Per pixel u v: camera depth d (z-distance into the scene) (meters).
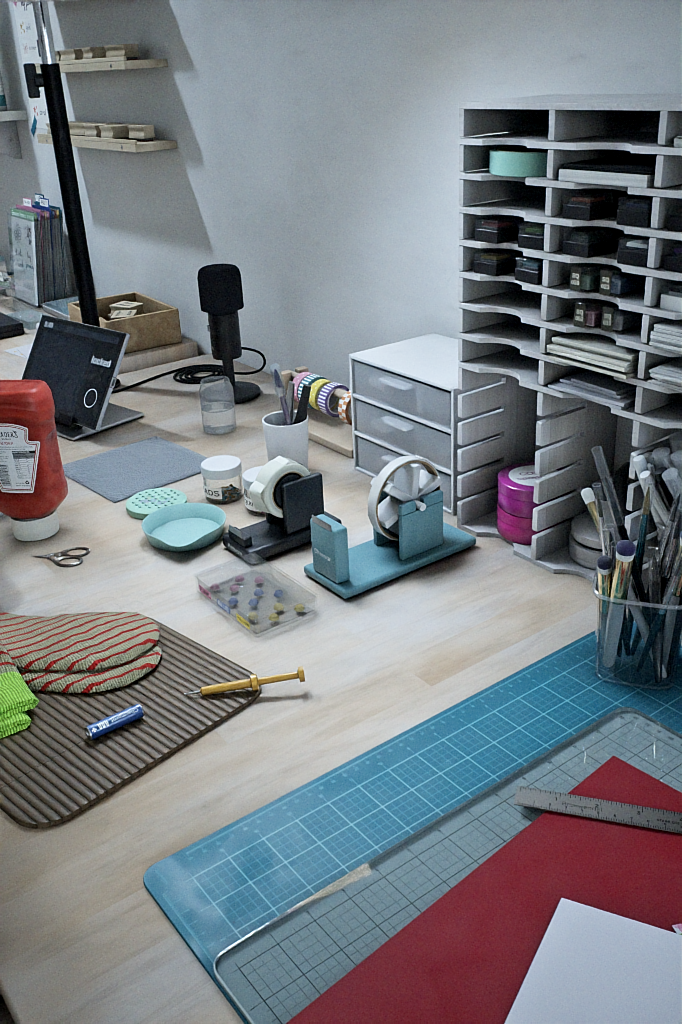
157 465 1.192
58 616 0.850
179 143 1.553
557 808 0.610
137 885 0.583
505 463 1.006
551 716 0.706
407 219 1.160
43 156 2.035
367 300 1.271
